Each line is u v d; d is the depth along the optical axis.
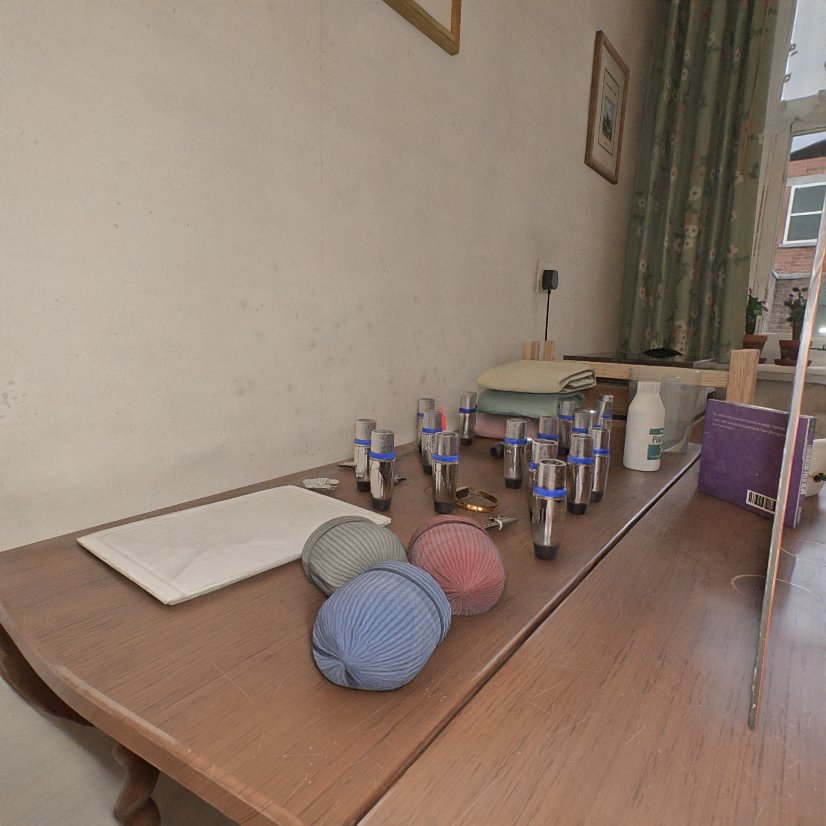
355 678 0.300
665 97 1.841
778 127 1.874
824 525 0.621
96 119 0.547
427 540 0.411
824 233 0.257
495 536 0.549
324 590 0.400
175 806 0.717
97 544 0.489
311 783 0.253
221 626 0.376
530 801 0.248
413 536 0.436
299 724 0.288
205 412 0.679
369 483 0.678
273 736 0.280
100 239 0.561
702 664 0.353
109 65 0.552
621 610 0.415
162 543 0.492
